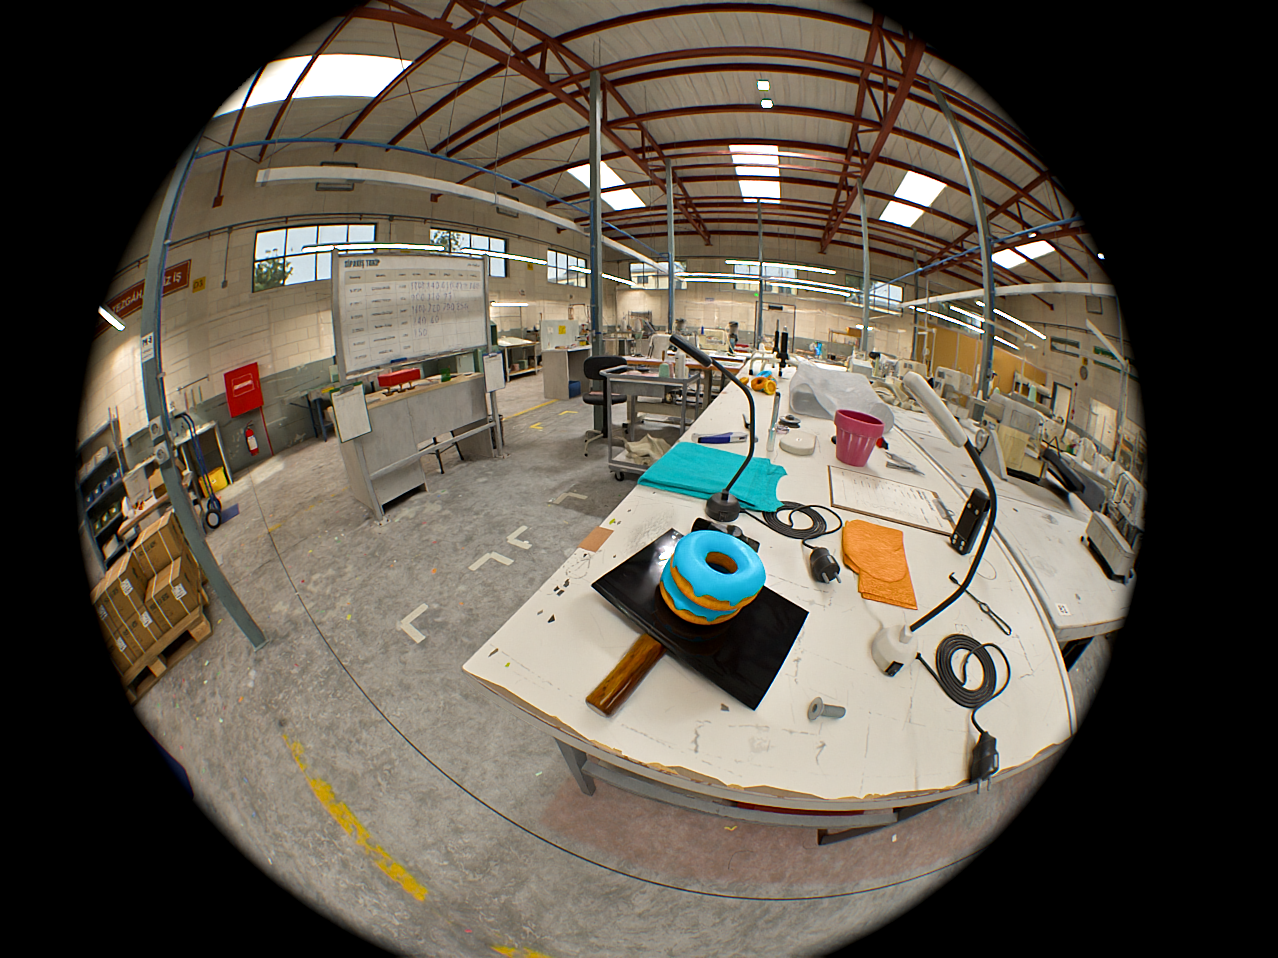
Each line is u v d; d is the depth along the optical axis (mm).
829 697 219
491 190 5584
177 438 1567
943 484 596
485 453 2880
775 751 184
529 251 7392
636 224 8847
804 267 5357
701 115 3225
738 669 259
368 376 4028
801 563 409
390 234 4027
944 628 241
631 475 2482
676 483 604
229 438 2474
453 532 1790
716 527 451
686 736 212
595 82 1633
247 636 712
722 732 211
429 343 1961
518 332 7901
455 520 1908
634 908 248
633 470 2263
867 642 266
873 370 3104
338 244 2618
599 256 2567
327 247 2512
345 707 705
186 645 448
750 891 243
